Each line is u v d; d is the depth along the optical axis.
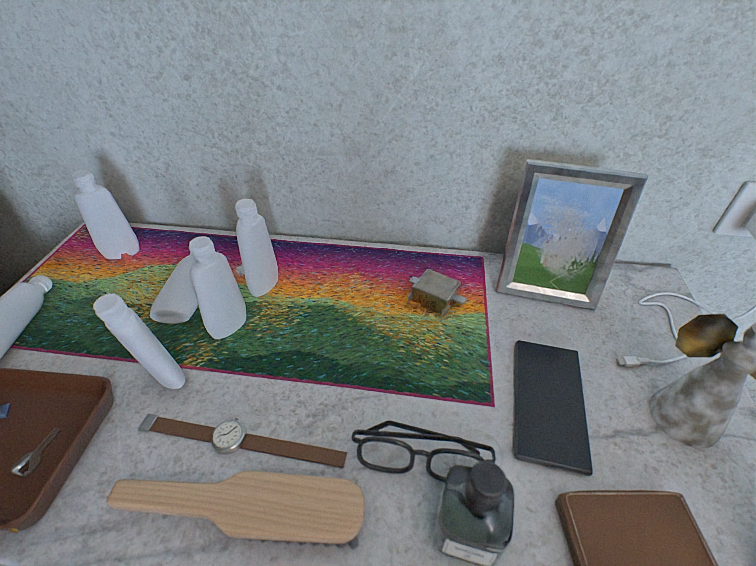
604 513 0.369
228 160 0.626
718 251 0.618
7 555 0.362
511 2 0.451
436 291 0.552
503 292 0.589
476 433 0.442
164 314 0.540
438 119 0.544
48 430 0.441
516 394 0.468
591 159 0.552
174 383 0.467
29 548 0.366
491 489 0.298
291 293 0.593
